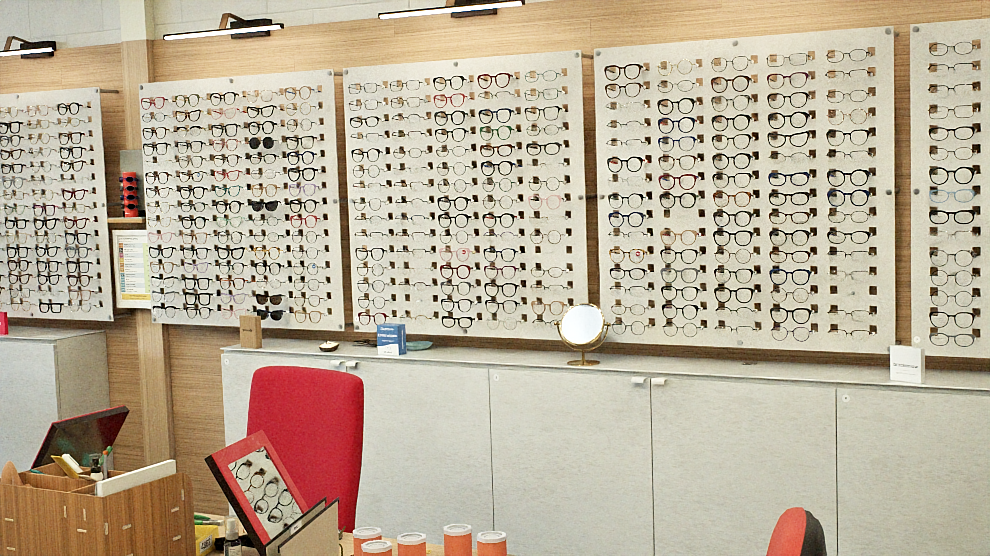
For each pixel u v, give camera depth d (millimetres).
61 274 5683
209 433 5514
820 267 4069
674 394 4150
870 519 3884
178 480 2751
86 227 5584
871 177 3952
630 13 4424
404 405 4655
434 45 4807
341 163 5057
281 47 5145
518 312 4603
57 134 5616
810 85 4032
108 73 5602
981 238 3831
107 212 5619
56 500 2629
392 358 4663
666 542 4211
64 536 2627
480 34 4710
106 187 5669
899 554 3852
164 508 2715
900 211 4053
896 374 3860
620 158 4361
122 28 5491
